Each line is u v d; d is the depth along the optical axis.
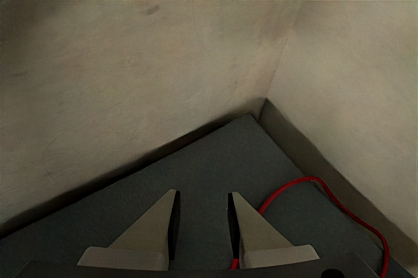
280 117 0.430
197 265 0.190
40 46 0.116
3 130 0.114
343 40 0.298
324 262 0.054
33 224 0.148
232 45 0.275
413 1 0.232
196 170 0.273
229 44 0.270
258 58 0.335
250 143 0.329
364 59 0.285
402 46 0.250
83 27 0.136
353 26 0.284
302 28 0.337
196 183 0.260
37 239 0.141
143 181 0.236
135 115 0.221
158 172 0.252
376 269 0.234
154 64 0.205
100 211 0.190
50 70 0.129
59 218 0.165
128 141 0.234
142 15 0.168
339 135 0.344
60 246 0.147
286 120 0.421
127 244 0.055
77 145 0.179
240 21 0.260
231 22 0.251
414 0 0.231
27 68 0.115
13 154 0.127
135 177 0.235
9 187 0.134
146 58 0.194
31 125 0.132
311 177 0.312
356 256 0.057
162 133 0.275
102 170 0.225
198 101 0.293
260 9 0.273
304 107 0.378
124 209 0.203
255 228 0.081
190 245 0.203
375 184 0.322
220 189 0.266
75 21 0.129
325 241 0.251
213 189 0.262
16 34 0.101
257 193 0.277
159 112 0.248
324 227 0.266
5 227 0.145
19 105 0.119
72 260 0.144
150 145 0.270
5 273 0.110
